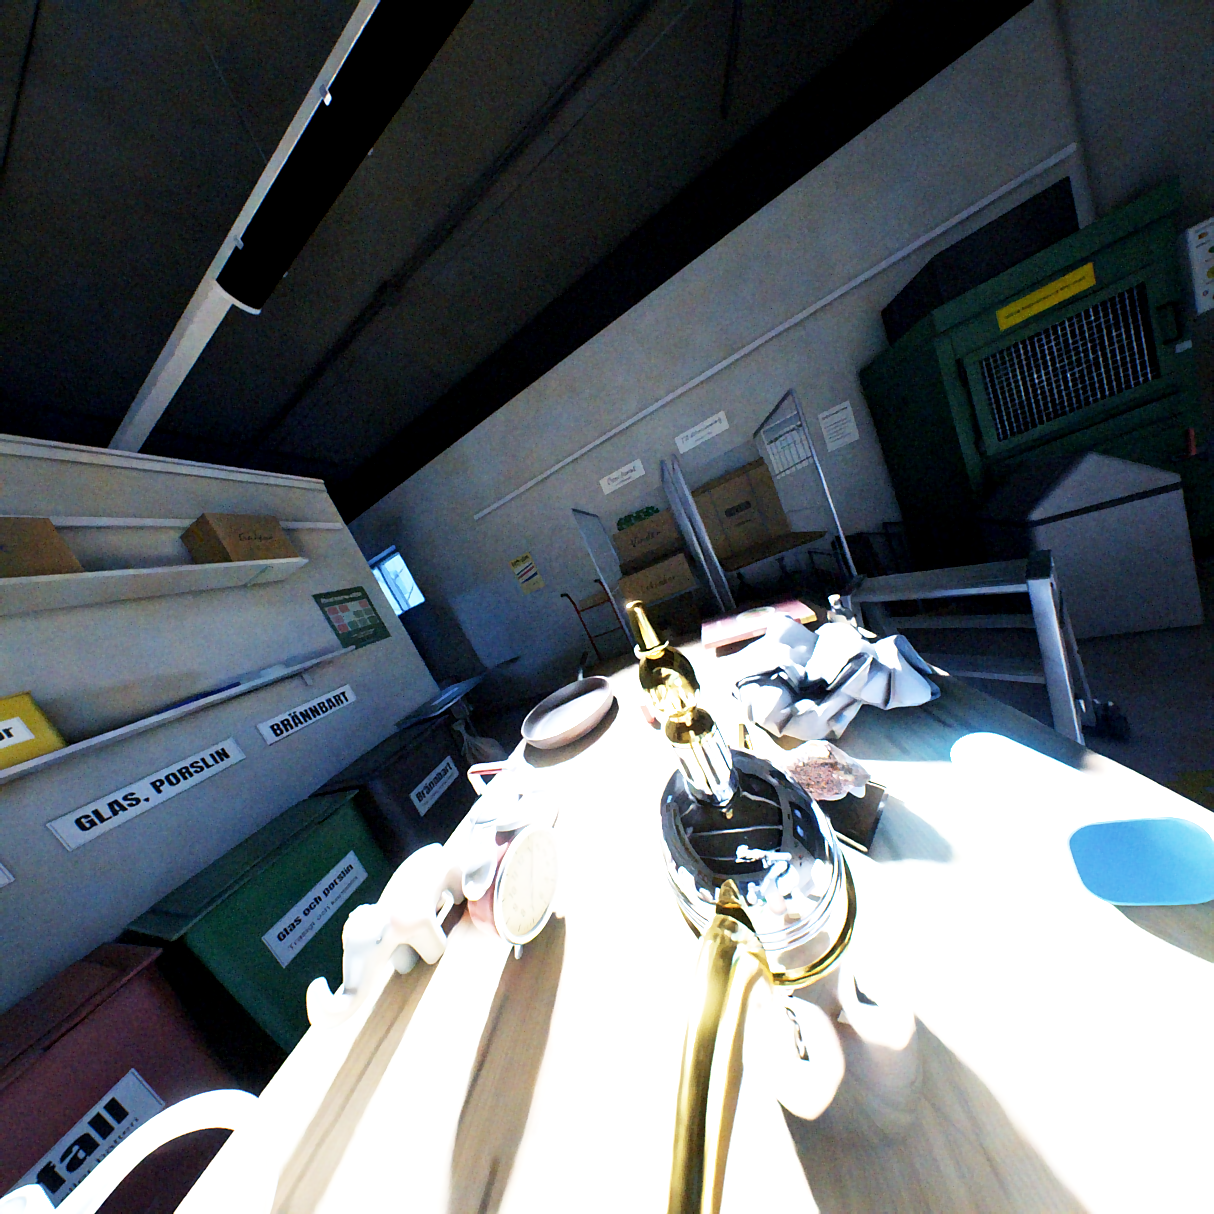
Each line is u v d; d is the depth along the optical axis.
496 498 2.948
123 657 1.117
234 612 1.422
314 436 2.622
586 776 0.511
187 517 1.400
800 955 0.124
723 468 2.371
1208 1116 0.127
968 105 1.623
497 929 0.268
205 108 1.065
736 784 0.156
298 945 0.910
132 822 1.018
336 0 0.990
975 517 1.621
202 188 1.216
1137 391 1.332
